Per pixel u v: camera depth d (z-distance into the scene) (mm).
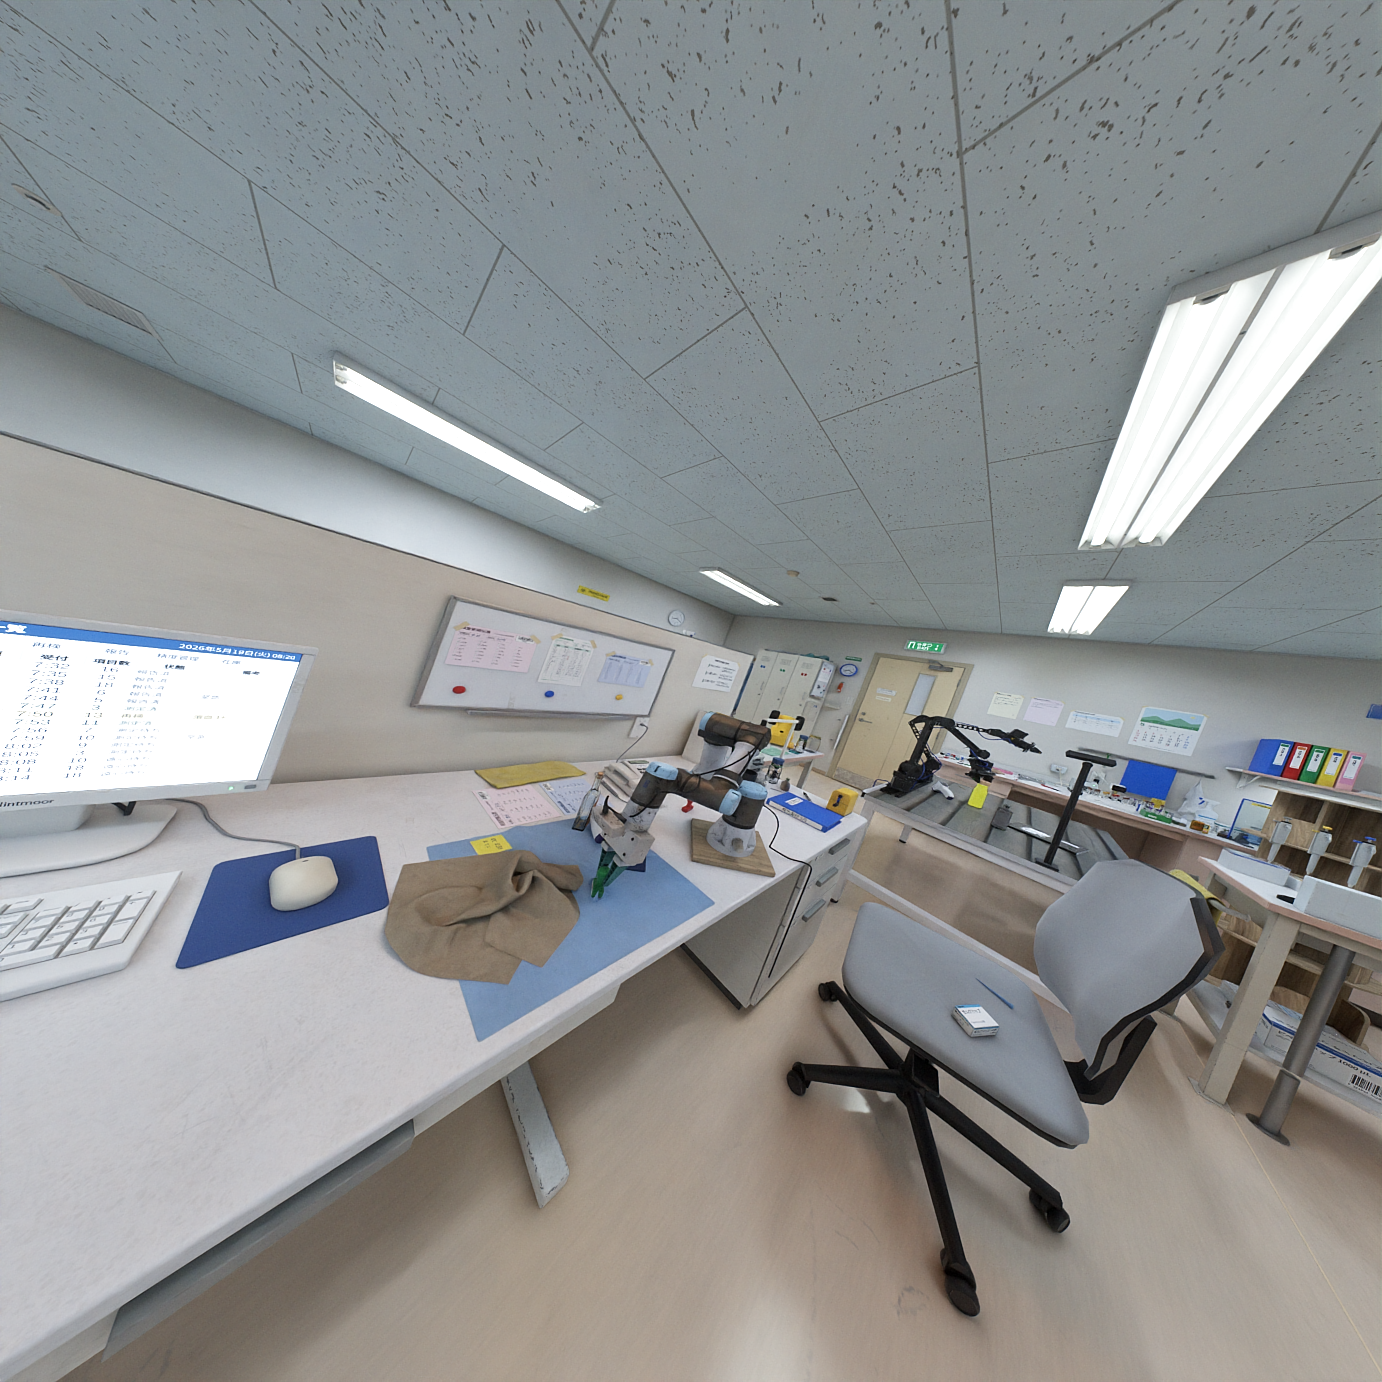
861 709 4065
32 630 424
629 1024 934
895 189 632
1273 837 1273
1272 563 1448
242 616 666
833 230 706
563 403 1415
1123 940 715
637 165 674
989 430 1101
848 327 885
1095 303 731
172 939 405
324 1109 300
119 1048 310
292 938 436
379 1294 501
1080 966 751
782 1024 1026
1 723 428
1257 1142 984
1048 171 574
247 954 407
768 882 780
